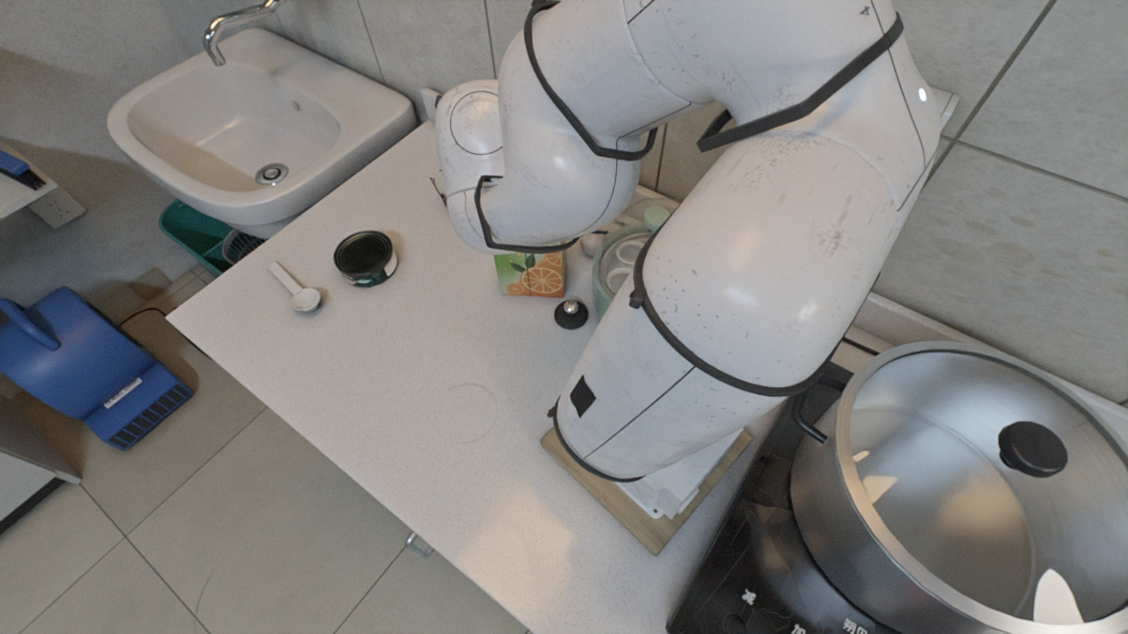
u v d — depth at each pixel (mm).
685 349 191
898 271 653
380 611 1257
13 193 1173
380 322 750
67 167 1432
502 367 707
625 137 292
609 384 251
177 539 1356
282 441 1495
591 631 538
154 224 1683
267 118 1164
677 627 488
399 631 1234
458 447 647
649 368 214
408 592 1278
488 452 643
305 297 772
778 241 174
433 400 682
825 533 478
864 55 196
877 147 199
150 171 913
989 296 606
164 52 1487
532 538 588
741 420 218
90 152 1458
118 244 1626
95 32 1347
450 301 768
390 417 671
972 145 513
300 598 1276
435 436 655
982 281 598
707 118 663
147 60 1464
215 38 891
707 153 700
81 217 1513
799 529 533
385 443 652
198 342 738
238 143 1154
